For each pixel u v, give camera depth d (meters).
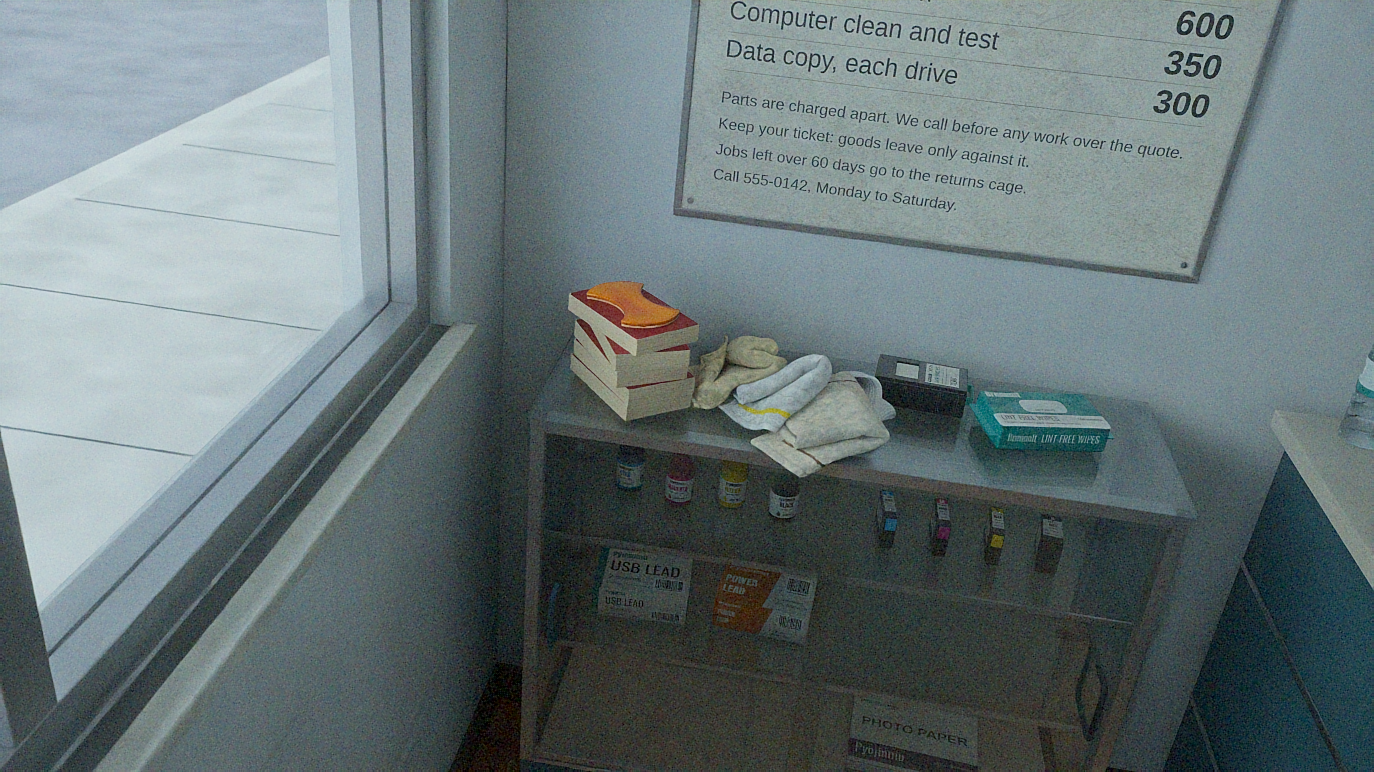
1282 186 1.697
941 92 1.697
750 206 1.815
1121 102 1.669
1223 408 1.863
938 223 1.785
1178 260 1.760
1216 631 1.981
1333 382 1.819
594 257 1.898
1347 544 1.522
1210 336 1.813
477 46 1.622
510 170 1.851
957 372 1.783
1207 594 2.021
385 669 1.619
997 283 1.822
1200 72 1.636
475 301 1.795
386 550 1.547
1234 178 1.701
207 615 1.091
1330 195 1.693
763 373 1.699
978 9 1.639
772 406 1.635
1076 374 1.872
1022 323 1.846
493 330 1.926
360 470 1.330
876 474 1.614
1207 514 1.952
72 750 0.937
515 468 2.106
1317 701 1.604
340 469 1.328
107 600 1.023
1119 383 1.869
